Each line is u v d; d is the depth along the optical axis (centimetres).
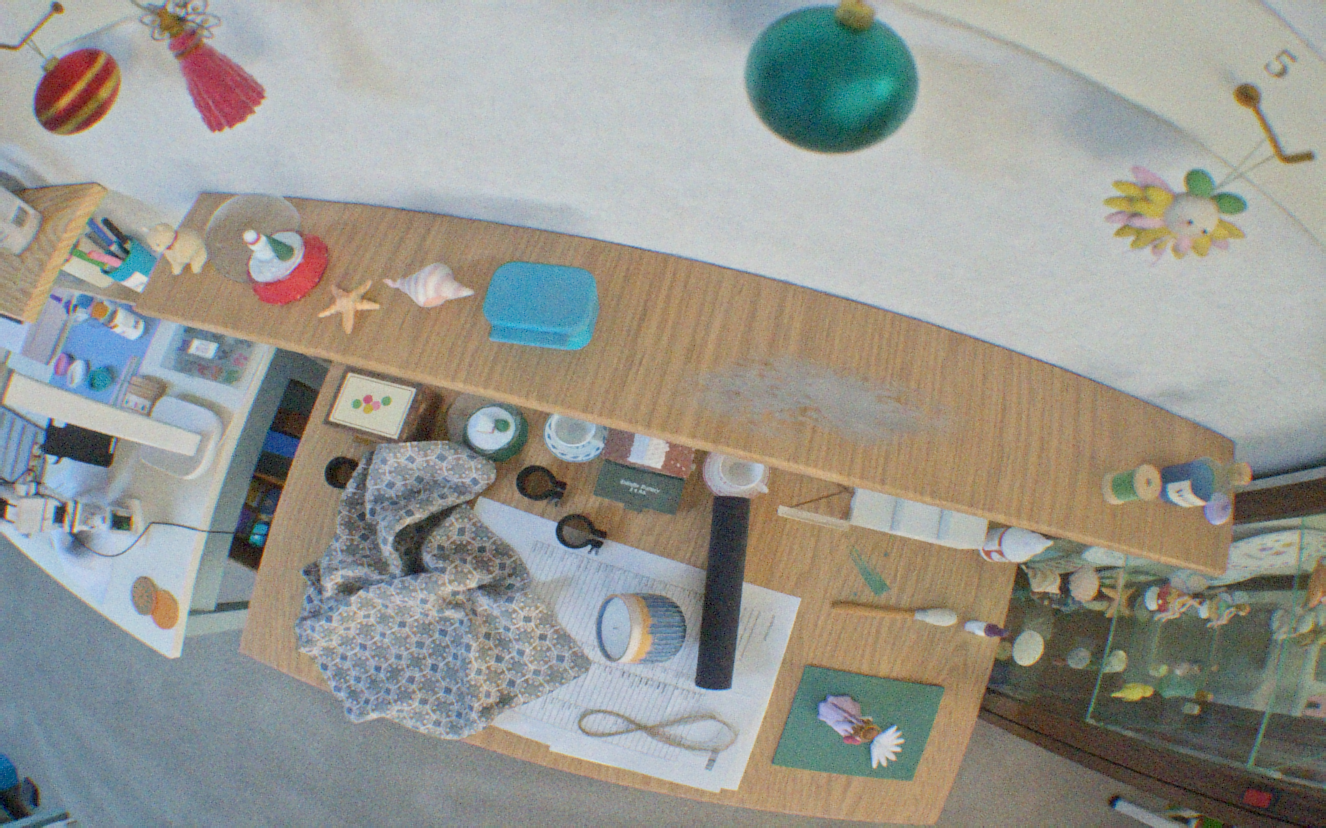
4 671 121.2
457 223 35.2
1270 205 13.0
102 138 27.1
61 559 60.7
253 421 78.8
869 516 67.8
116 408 50.5
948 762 62.1
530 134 25.5
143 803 116.6
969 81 15.6
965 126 17.9
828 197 25.3
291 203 35.7
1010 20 11.2
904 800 61.0
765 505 69.5
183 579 65.2
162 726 124.9
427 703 62.4
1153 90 10.9
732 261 34.0
